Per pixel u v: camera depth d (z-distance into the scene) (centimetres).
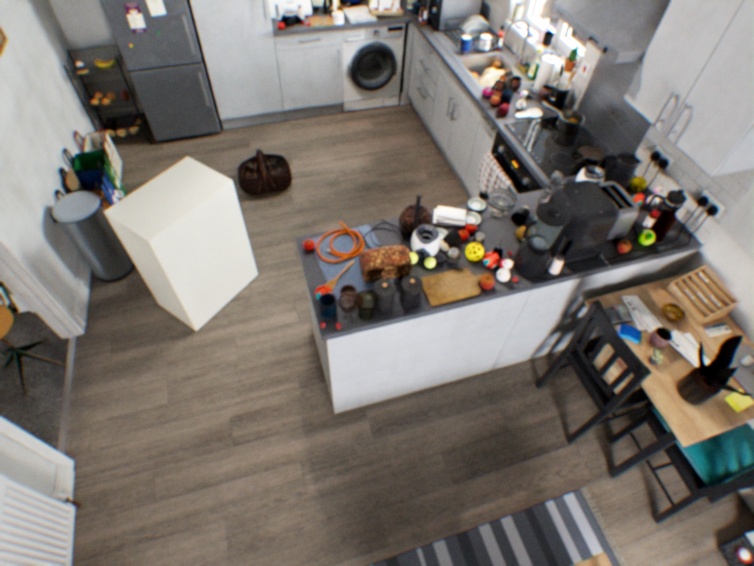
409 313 207.9
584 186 219.6
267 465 251.7
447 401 278.8
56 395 270.9
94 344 293.0
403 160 420.9
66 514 213.6
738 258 225.7
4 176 243.0
